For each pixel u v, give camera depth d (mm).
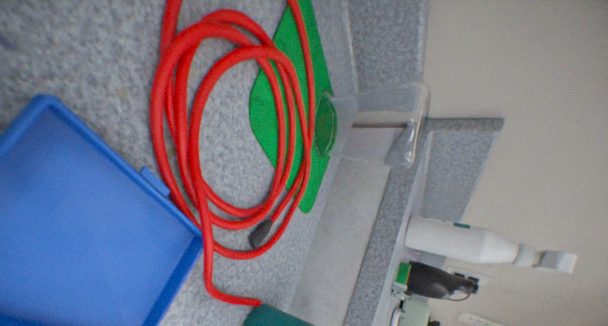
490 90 333
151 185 132
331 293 395
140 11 131
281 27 219
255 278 277
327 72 303
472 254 404
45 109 93
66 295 125
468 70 324
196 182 156
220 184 203
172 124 153
